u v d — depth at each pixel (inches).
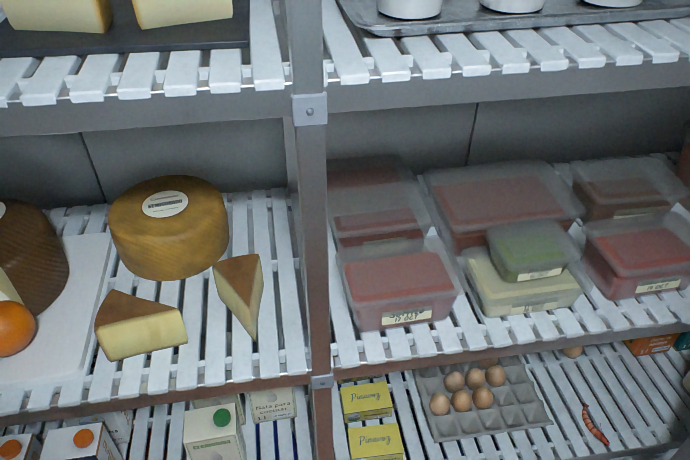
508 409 44.79
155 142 38.66
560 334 31.22
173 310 28.41
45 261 30.39
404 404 46.31
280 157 41.21
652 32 21.84
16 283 28.89
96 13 19.77
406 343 30.46
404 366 30.50
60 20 20.09
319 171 20.61
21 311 28.36
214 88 17.88
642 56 19.84
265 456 42.71
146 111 18.05
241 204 40.34
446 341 30.59
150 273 33.29
